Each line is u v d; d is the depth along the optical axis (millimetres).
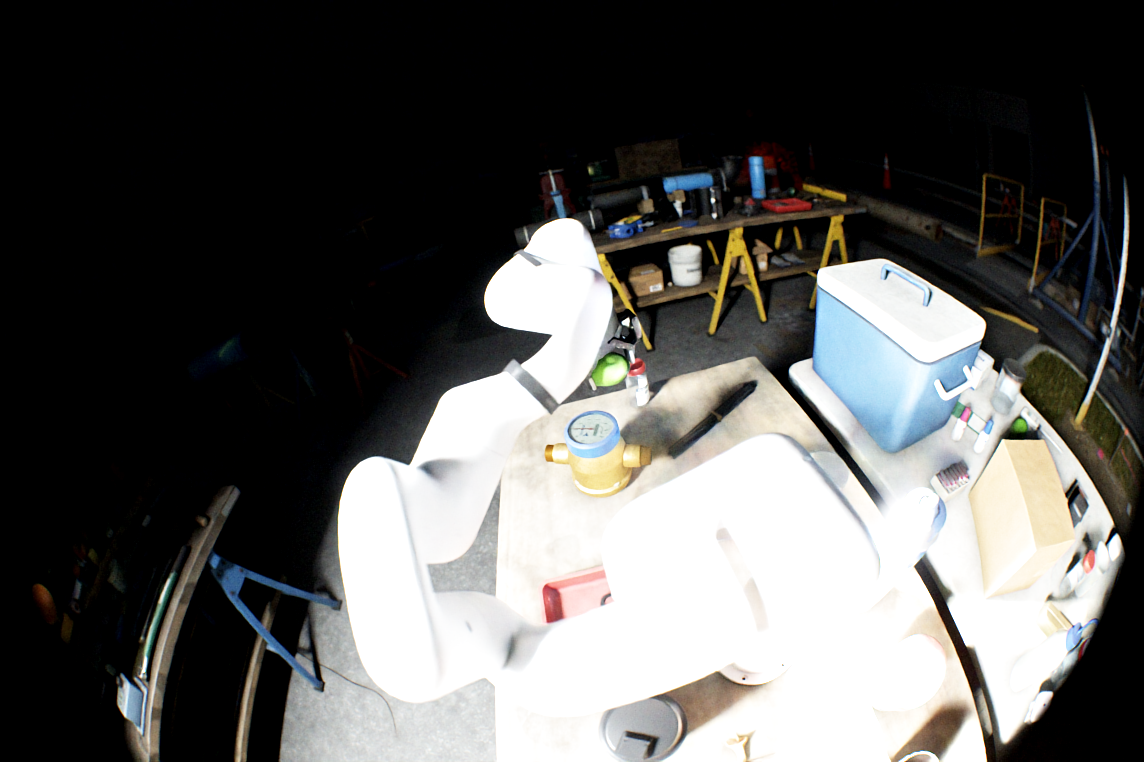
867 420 622
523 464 748
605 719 243
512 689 229
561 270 365
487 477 321
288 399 2938
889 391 534
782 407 696
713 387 807
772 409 700
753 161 2345
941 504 224
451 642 191
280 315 7098
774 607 194
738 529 248
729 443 661
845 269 688
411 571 208
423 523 253
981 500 339
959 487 399
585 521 600
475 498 310
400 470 259
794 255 2563
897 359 496
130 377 2867
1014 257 2154
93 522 1419
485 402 324
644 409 805
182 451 2650
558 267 372
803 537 194
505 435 335
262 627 793
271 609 956
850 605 154
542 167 12967
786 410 686
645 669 185
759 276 2415
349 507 237
